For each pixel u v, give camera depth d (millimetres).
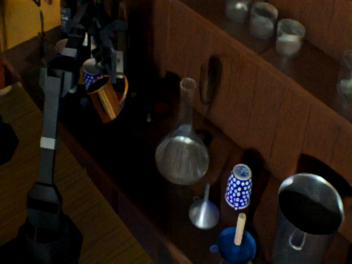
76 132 1807
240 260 1484
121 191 1641
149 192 1644
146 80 2055
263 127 1706
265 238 1553
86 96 1952
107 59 1681
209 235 1544
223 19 1481
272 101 1636
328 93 1276
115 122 1863
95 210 1549
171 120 1899
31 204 1350
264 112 1680
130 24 2102
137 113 1909
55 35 2230
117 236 1490
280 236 1395
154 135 1834
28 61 2079
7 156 1656
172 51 1948
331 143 1502
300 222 1532
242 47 1400
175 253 1502
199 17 1493
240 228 1448
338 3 1326
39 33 2040
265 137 1714
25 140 1730
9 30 3237
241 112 1765
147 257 1448
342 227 1571
